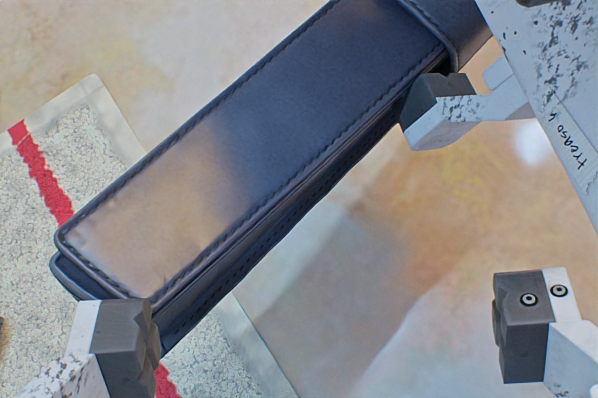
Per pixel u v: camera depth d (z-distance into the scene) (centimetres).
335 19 25.6
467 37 26.1
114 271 21.4
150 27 43.9
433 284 38.7
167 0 44.1
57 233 21.5
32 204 42.0
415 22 26.0
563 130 20.9
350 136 24.4
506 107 23.1
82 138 42.5
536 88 21.4
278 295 39.6
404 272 39.0
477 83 40.7
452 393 37.5
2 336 40.6
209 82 42.7
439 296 38.6
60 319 40.4
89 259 21.4
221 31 43.3
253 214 22.8
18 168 42.6
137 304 19.6
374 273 39.2
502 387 37.2
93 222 21.8
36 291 40.9
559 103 20.9
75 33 44.4
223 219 22.5
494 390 37.2
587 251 38.1
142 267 21.6
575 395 18.1
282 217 27.0
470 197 39.5
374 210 39.9
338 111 24.4
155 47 43.6
